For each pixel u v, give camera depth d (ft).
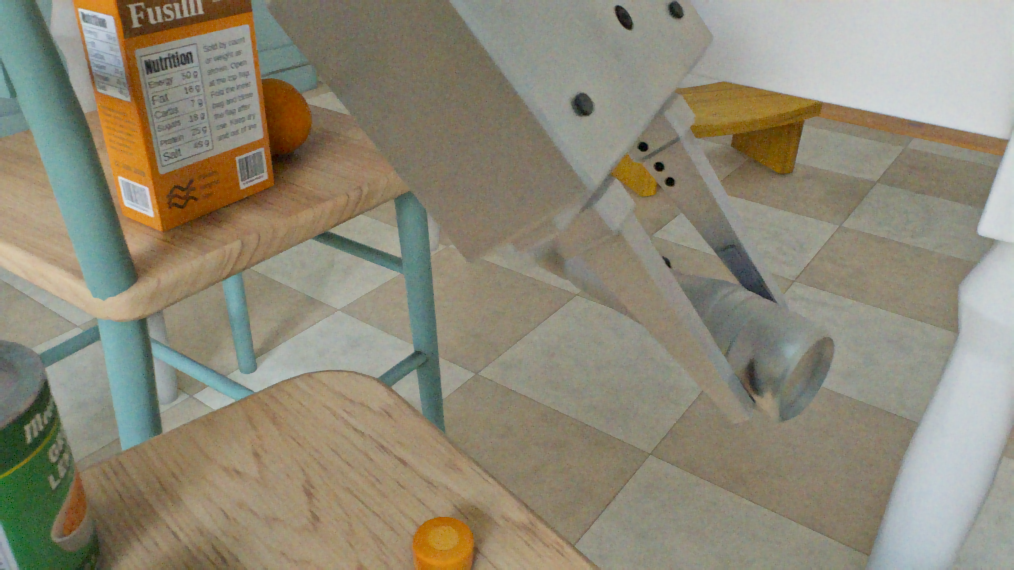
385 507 1.390
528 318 4.626
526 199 0.676
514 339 4.442
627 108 0.725
